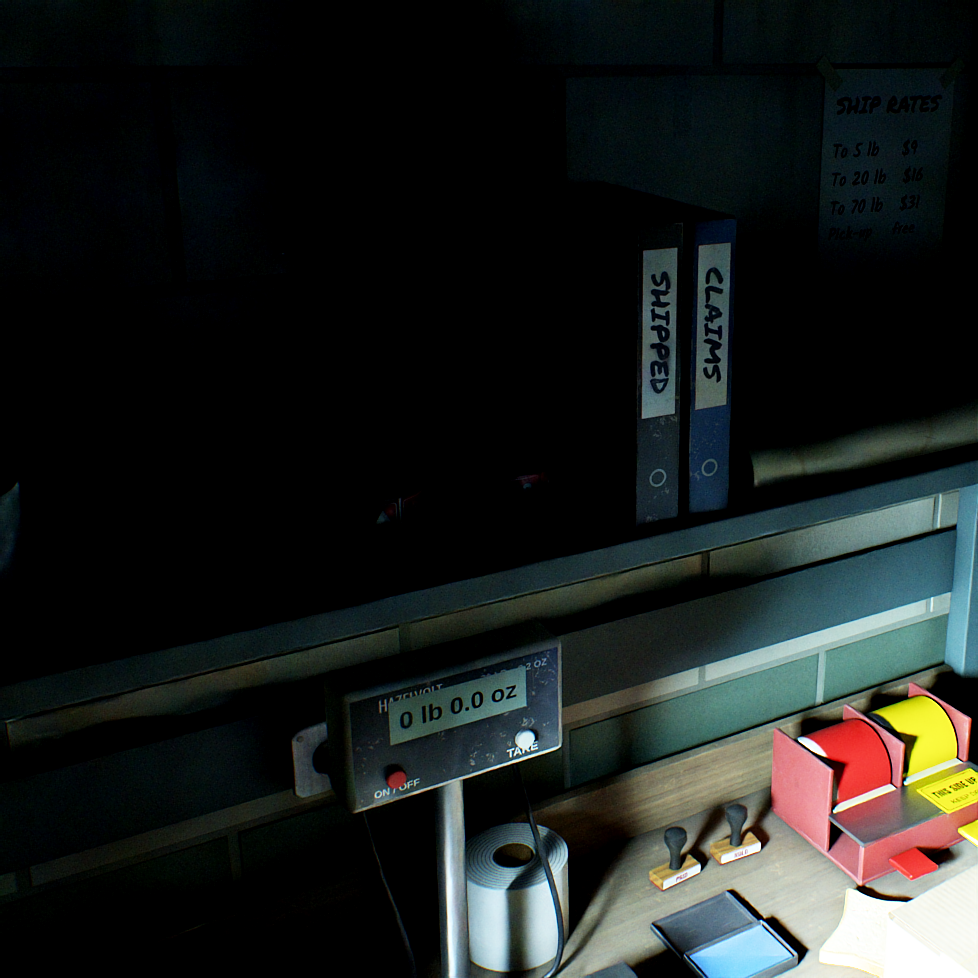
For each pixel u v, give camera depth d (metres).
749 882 1.628
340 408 1.386
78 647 1.004
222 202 1.265
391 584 1.125
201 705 1.387
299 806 1.486
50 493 1.207
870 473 1.423
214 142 1.246
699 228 1.201
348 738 1.132
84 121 1.180
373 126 1.327
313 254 1.327
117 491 1.240
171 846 1.412
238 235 1.281
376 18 1.303
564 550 1.204
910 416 1.445
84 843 1.319
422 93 1.346
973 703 2.002
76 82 1.168
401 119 1.341
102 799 1.317
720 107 1.551
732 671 1.801
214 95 1.235
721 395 1.266
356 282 1.360
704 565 1.727
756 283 1.650
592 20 1.431
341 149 1.315
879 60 1.666
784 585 1.764
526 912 1.449
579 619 1.633
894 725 1.752
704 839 1.708
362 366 1.388
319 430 1.380
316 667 1.450
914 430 1.439
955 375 1.593
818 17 1.596
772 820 1.752
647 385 1.215
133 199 1.220
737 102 1.563
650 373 1.213
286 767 1.412
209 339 1.292
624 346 1.214
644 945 1.515
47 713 1.301
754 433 1.412
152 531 1.220
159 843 1.401
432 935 1.521
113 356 1.246
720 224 1.213
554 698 1.243
